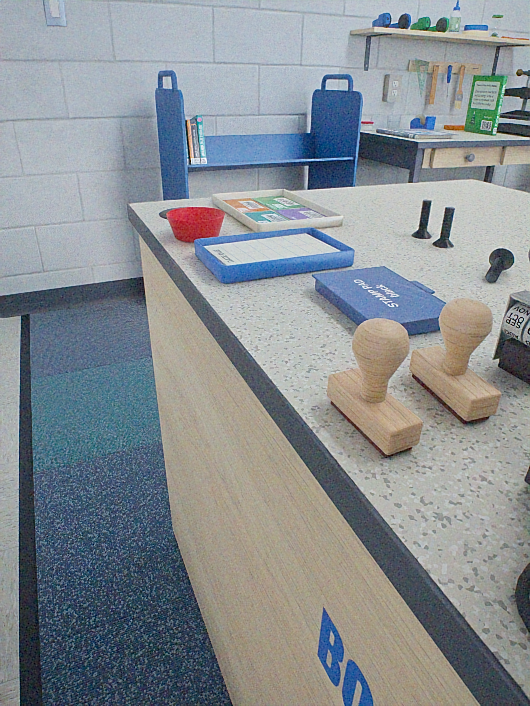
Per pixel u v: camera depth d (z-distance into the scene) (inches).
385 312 14.85
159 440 55.72
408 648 9.29
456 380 11.13
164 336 28.36
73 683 32.92
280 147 85.57
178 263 20.15
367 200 31.30
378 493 9.12
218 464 21.51
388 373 9.80
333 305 16.66
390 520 8.56
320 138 85.91
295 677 16.69
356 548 10.58
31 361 70.56
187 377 24.31
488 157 82.48
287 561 15.13
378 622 10.25
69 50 69.75
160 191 84.17
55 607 37.78
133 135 78.41
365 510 8.91
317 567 12.90
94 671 33.67
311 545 13.01
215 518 24.41
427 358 12.00
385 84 91.03
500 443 10.42
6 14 64.96
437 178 106.20
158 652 34.96
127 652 34.90
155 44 73.75
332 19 82.32
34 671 33.40
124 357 71.99
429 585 7.47
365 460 9.91
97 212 81.60
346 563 11.19
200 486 26.59
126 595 38.86
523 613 6.83
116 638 35.78
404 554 7.97
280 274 18.88
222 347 15.71
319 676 14.36
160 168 82.56
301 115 88.05
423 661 8.87
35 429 57.01
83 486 49.23
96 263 85.39
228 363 17.12
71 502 47.33
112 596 38.75
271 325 15.24
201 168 72.80
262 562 17.84
